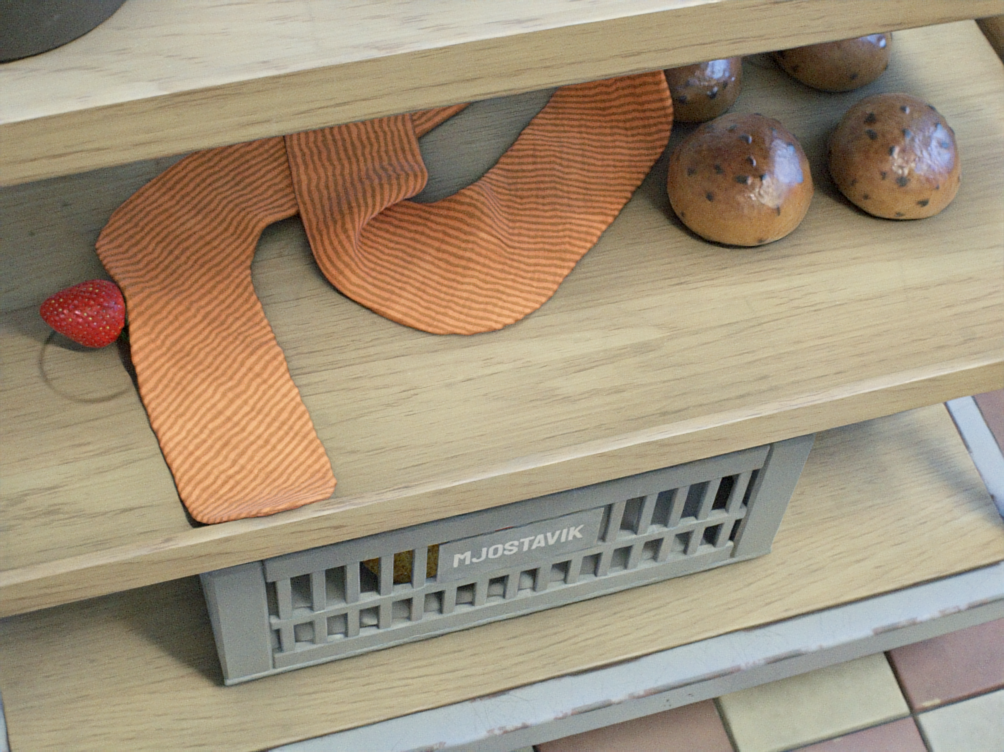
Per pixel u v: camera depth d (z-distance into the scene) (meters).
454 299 0.992
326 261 0.992
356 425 0.945
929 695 1.429
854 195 1.045
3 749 1.143
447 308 0.988
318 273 1.001
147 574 0.881
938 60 1.139
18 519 0.896
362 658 1.199
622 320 0.998
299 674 1.189
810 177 1.034
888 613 1.251
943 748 1.403
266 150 1.045
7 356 0.953
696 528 1.184
